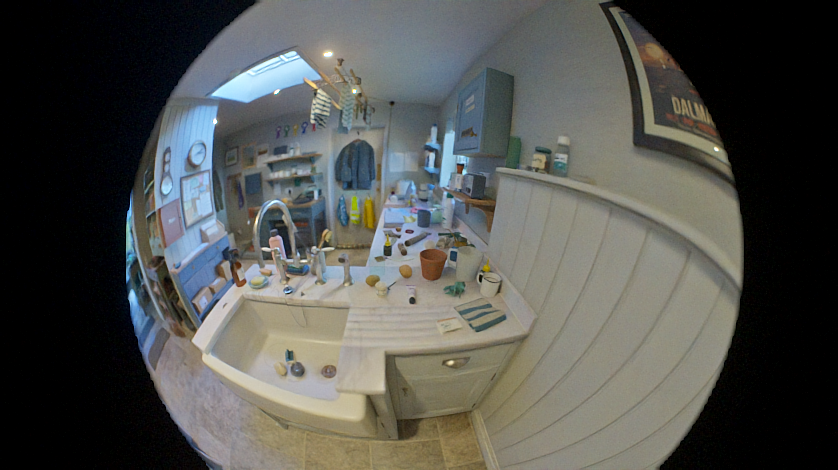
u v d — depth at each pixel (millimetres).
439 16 475
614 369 256
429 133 2598
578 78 314
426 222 1512
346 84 1094
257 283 621
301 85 1162
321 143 2338
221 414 372
